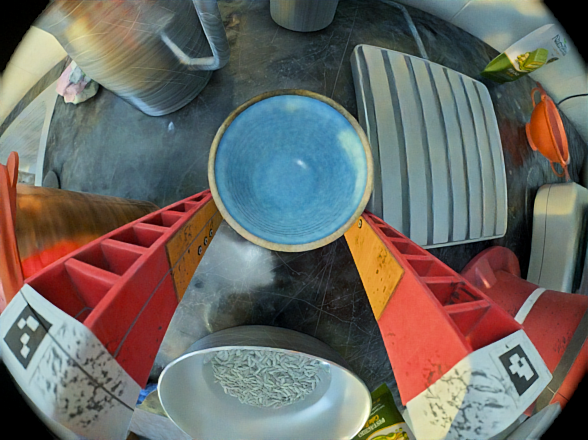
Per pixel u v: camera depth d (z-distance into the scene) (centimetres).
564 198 12.8
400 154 18.1
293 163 16.7
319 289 18.6
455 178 16.8
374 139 17.9
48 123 14.8
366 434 13.8
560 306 7.2
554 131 16.0
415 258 7.0
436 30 18.4
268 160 16.3
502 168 17.7
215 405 15.7
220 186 10.4
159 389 10.5
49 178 14.9
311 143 14.9
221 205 9.8
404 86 16.1
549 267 14.9
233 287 18.0
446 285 5.8
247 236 9.9
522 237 20.7
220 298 18.0
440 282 5.7
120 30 5.8
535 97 20.7
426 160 18.4
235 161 12.5
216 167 10.1
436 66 16.2
